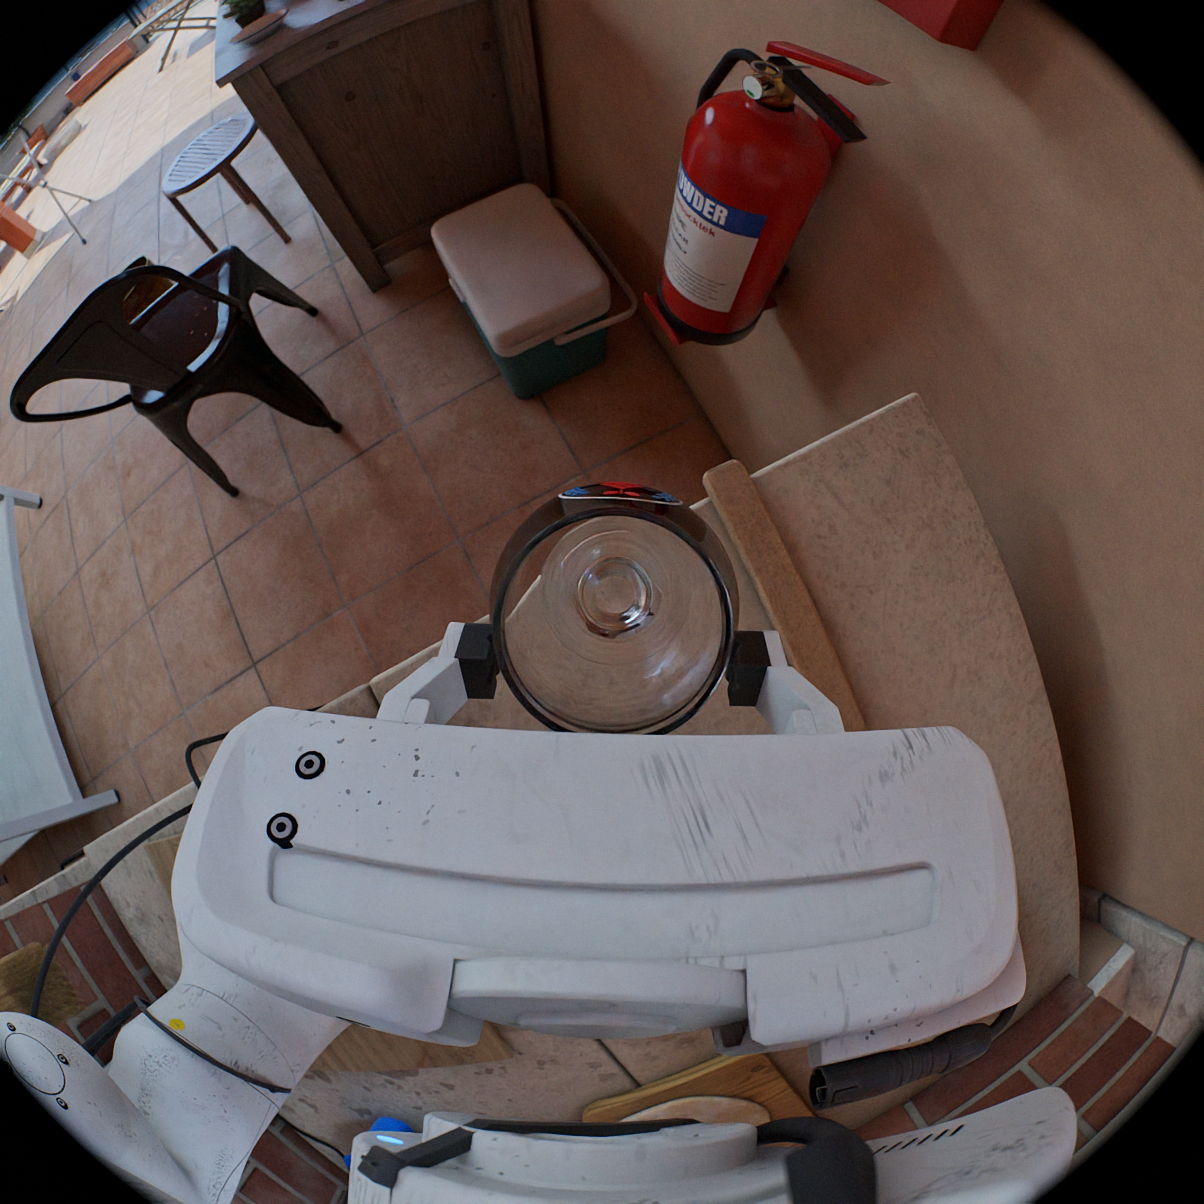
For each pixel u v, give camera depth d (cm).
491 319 95.4
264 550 128.6
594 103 76.0
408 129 85.4
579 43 62.1
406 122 83.0
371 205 103.5
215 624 127.9
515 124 96.2
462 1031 9.6
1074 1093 17.4
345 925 8.9
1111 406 28.7
